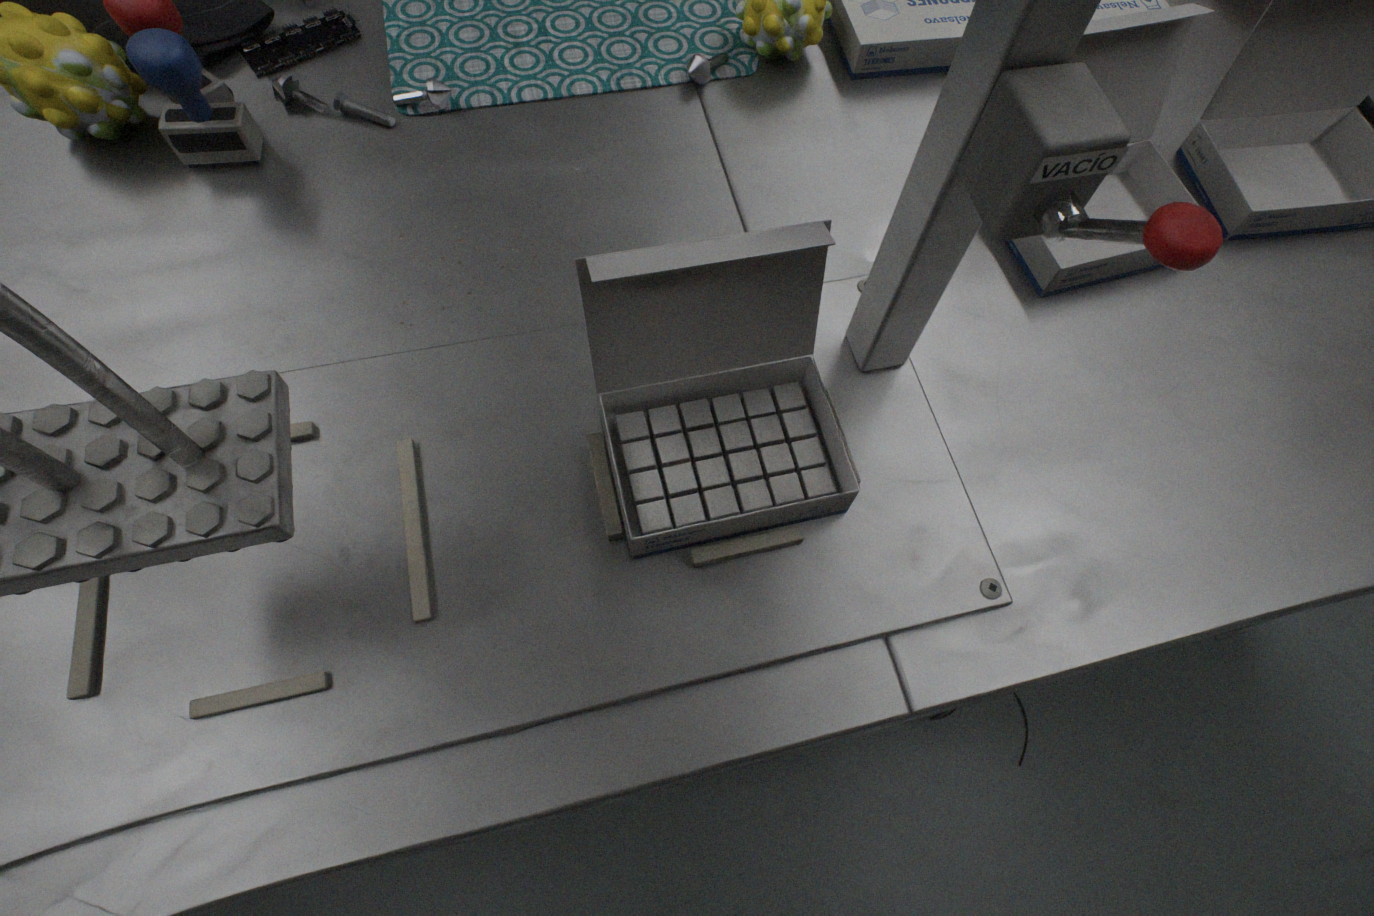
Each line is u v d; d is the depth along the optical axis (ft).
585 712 1.258
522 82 1.860
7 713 1.187
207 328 1.522
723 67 1.932
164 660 1.231
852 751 3.920
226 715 1.203
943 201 1.133
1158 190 1.811
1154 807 3.904
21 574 0.921
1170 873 3.779
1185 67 2.075
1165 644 1.389
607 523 1.346
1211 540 1.480
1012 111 0.924
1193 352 1.668
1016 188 0.947
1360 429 1.614
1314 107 1.870
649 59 1.925
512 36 1.926
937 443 1.498
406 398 1.459
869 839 3.754
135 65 1.464
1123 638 1.386
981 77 0.971
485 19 1.946
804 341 1.413
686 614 1.321
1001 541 1.449
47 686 1.205
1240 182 1.896
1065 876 3.741
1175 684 4.181
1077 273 1.651
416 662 1.258
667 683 1.271
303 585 1.297
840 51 1.990
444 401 1.462
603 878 3.604
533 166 1.759
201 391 1.026
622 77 1.891
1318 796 3.988
